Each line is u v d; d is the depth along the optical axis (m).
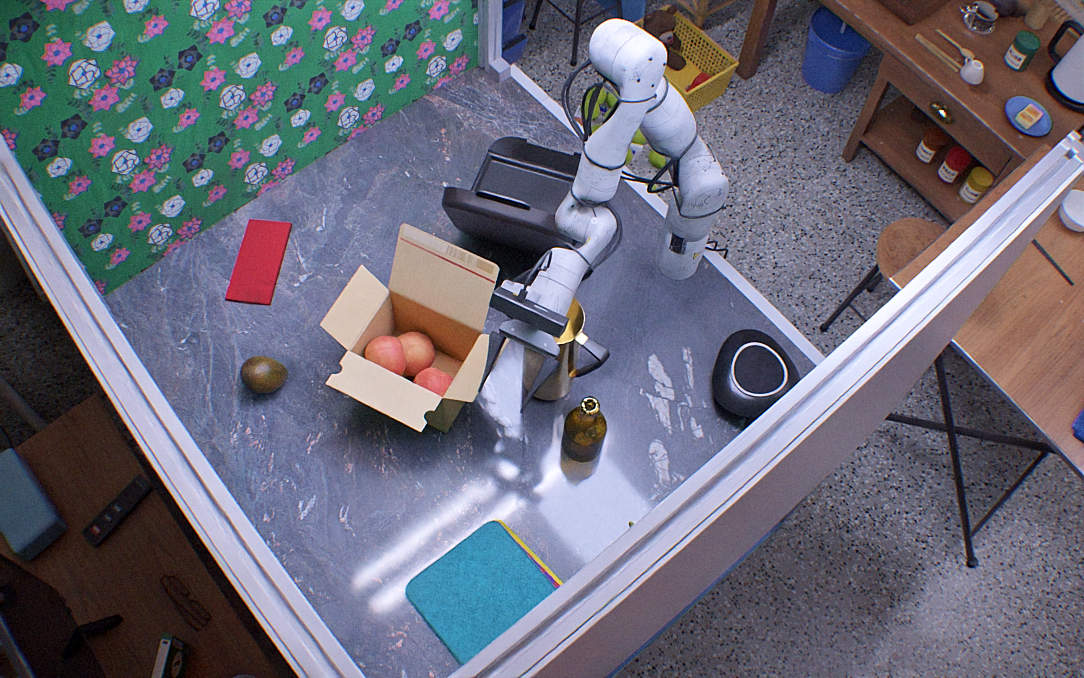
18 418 2.678
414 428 1.693
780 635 2.520
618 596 0.853
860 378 0.967
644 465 1.859
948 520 2.691
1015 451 2.802
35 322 2.827
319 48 1.890
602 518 1.806
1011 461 2.786
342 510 1.785
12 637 1.285
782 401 0.950
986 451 2.798
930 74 2.684
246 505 1.777
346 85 2.033
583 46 3.452
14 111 1.469
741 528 1.226
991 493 2.735
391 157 2.164
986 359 2.101
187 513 0.864
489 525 1.782
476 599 1.717
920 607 2.569
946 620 2.554
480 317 1.772
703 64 3.445
